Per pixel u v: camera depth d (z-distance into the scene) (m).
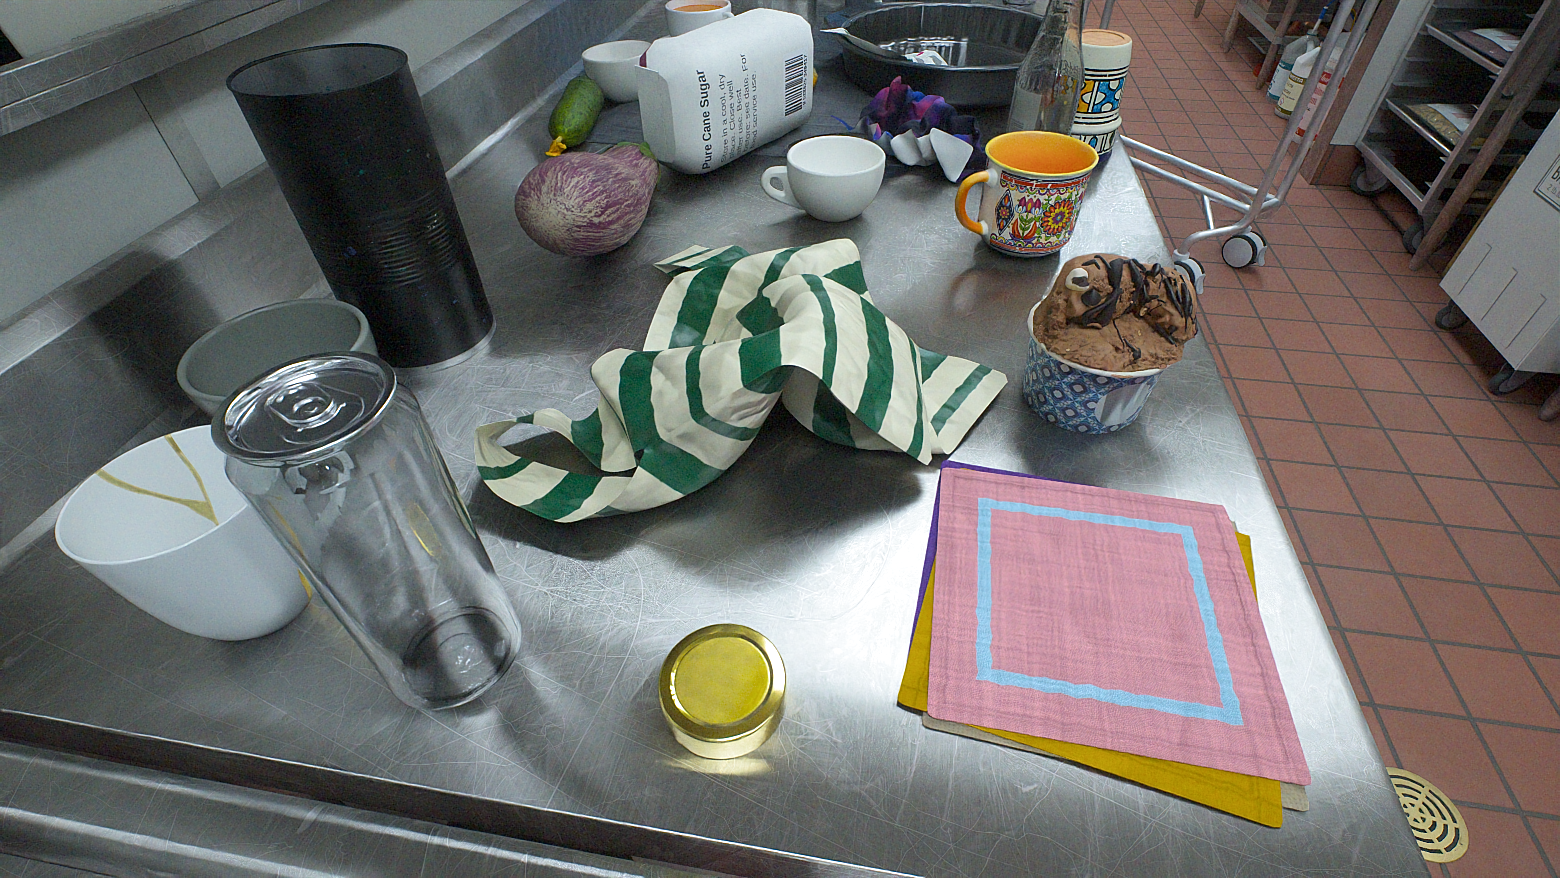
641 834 0.320
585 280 0.644
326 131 0.430
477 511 0.450
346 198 0.457
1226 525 0.427
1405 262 2.335
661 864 0.717
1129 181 0.770
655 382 0.431
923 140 0.776
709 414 0.401
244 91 0.453
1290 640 0.377
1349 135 2.616
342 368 0.282
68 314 0.449
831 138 0.727
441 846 0.294
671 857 0.335
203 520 0.394
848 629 0.386
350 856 0.292
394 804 0.352
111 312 0.469
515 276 0.651
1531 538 1.530
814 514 0.444
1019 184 0.605
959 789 0.326
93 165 0.478
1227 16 4.417
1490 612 1.403
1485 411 1.818
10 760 0.322
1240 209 2.054
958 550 0.416
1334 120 2.624
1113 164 0.801
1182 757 0.330
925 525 0.436
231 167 0.576
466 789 0.329
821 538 0.430
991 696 0.352
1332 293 2.212
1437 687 1.295
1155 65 3.779
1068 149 0.647
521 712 0.355
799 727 0.348
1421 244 2.250
